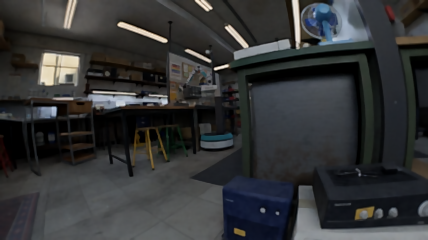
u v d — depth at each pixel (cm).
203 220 68.4
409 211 10.1
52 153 197.7
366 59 32.1
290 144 61.3
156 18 249.3
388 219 12.7
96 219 58.4
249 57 57.7
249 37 359.6
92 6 161.2
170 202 87.7
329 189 25.1
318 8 43.7
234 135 394.5
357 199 17.9
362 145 36.6
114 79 326.8
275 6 221.3
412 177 13.7
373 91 34.5
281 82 62.2
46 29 155.0
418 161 28.7
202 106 247.8
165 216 71.7
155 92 442.4
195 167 160.0
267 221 37.2
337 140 48.3
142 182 119.0
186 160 189.4
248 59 58.0
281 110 63.2
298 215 29.3
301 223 26.1
